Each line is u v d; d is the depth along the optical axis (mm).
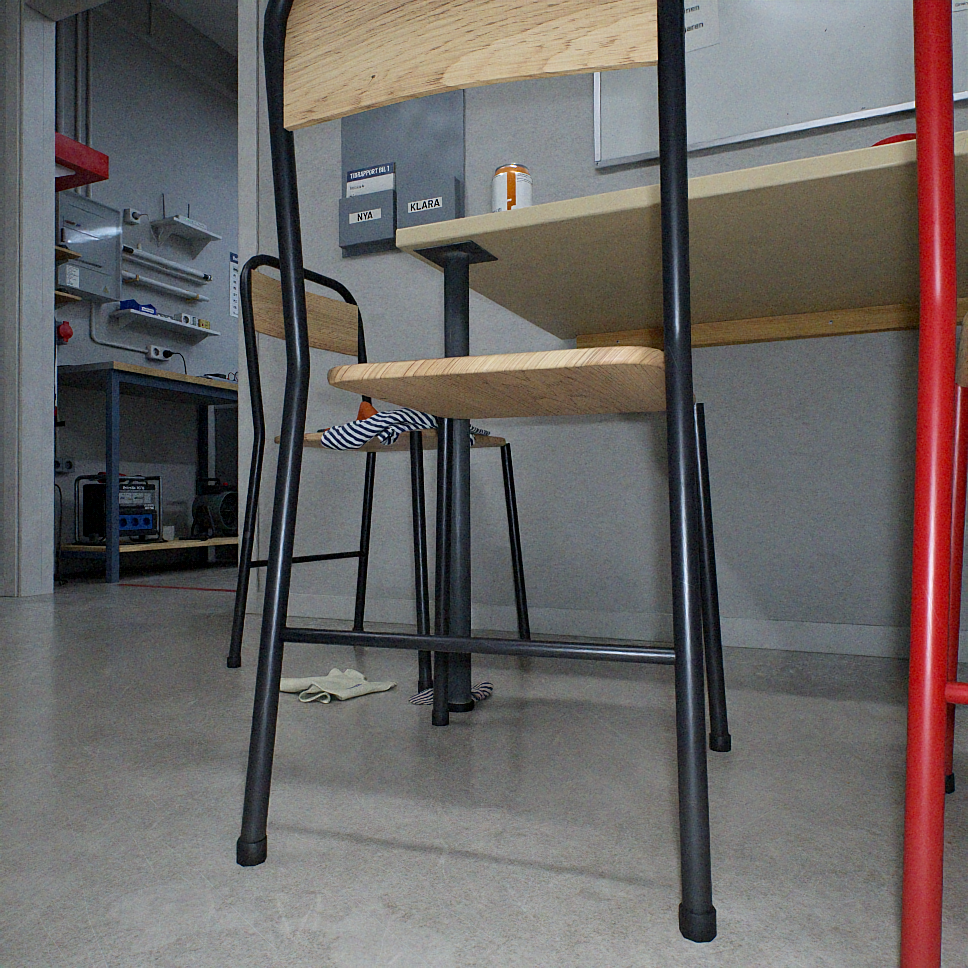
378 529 2102
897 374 1591
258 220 2288
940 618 493
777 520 1683
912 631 503
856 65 1620
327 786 884
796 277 1366
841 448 1633
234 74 4669
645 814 800
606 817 793
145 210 4058
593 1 624
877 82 1603
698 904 571
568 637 1834
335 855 711
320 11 704
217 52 4544
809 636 1643
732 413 1725
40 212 2783
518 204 1221
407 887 652
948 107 504
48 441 2800
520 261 1265
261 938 577
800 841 734
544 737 1062
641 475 1807
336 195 2174
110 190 3865
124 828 773
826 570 1642
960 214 1068
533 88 1932
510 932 583
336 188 2174
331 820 790
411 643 676
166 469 4162
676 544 613
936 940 474
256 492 1522
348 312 1830
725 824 774
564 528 1883
